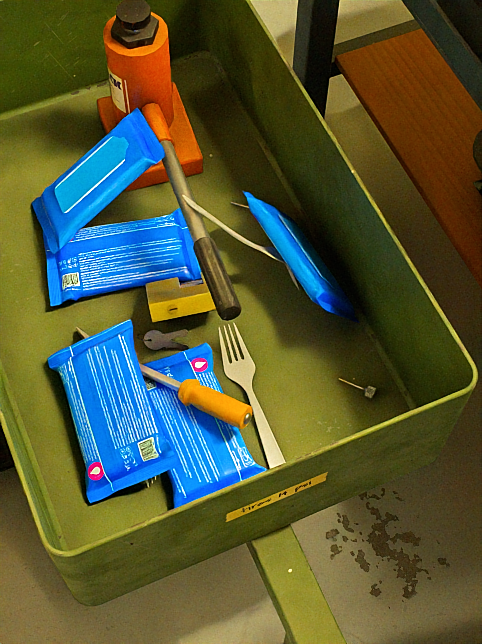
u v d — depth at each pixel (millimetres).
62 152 1065
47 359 941
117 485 863
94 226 998
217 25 1085
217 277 844
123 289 980
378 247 866
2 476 1203
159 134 957
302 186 1005
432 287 1343
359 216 883
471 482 1205
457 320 1318
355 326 962
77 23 1025
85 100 1102
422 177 1207
